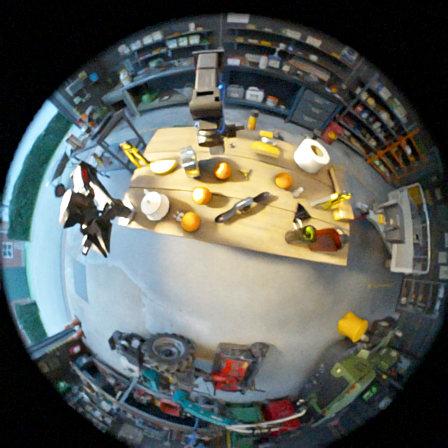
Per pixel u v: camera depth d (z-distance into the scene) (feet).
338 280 4.325
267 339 4.093
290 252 1.656
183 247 4.206
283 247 1.656
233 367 3.022
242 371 3.094
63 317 3.415
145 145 3.859
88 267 3.960
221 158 1.704
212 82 0.458
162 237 4.199
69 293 3.714
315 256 1.666
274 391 3.837
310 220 1.694
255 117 2.268
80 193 0.585
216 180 1.679
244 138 1.744
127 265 4.084
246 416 2.463
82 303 3.772
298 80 1.874
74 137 1.080
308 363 4.028
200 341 4.009
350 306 4.278
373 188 4.800
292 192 1.675
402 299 3.836
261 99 3.720
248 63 1.838
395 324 2.667
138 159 4.346
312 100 2.680
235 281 4.198
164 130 1.719
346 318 4.068
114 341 2.856
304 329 4.156
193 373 2.893
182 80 3.292
